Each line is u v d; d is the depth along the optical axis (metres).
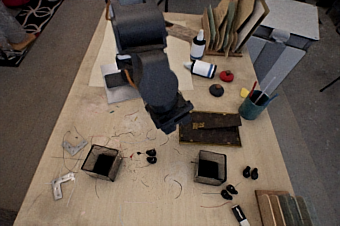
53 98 1.789
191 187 0.557
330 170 1.541
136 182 0.557
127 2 0.290
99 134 0.637
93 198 0.526
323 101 1.961
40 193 0.526
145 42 0.293
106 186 0.546
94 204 0.518
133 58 0.266
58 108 1.729
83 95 0.726
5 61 2.020
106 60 0.842
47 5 2.687
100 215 0.504
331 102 1.959
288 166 1.540
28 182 1.361
